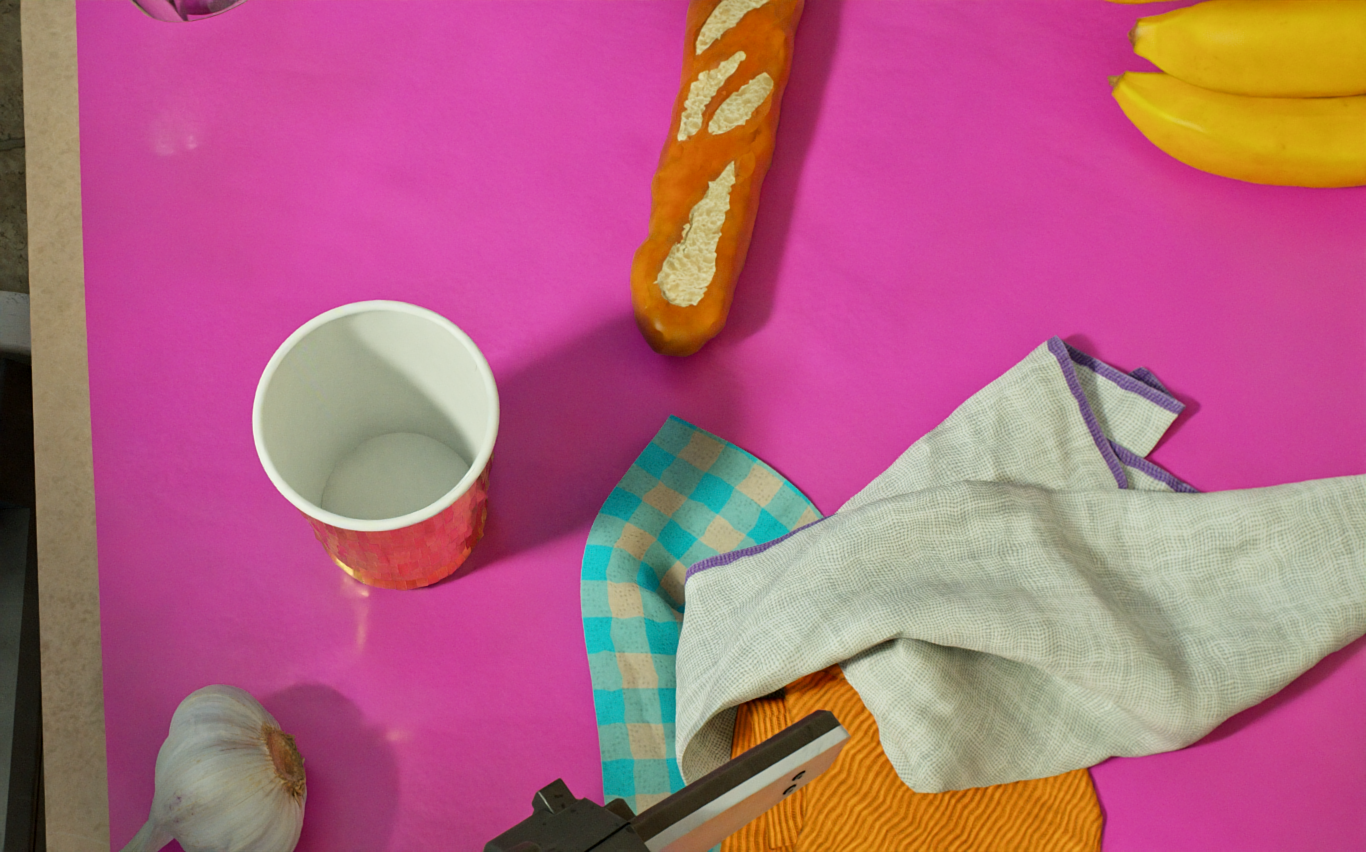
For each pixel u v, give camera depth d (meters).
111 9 0.869
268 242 0.823
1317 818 0.709
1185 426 0.762
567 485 0.776
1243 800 0.713
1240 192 0.792
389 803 0.740
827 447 0.772
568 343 0.796
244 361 0.806
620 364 0.791
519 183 0.822
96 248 0.830
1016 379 0.761
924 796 0.706
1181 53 0.764
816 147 0.816
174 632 0.770
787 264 0.799
